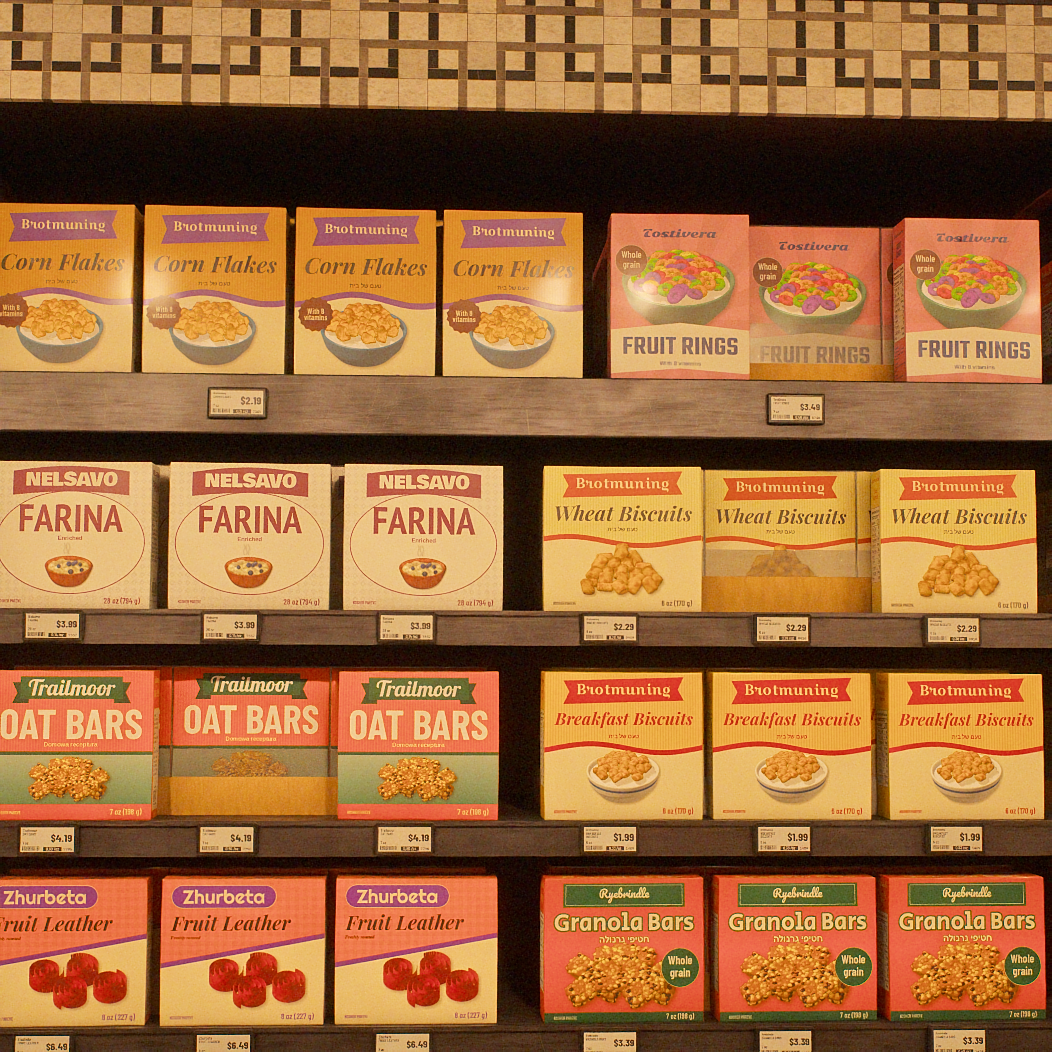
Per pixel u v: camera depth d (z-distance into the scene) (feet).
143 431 6.655
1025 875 6.798
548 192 7.784
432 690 6.683
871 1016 6.683
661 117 6.708
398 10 6.270
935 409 6.811
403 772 6.656
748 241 6.873
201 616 6.601
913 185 7.647
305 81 6.234
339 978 6.587
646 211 8.104
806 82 6.325
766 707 6.743
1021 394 6.833
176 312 6.741
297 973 6.581
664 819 6.698
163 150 7.167
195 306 6.745
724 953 6.657
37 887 6.553
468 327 6.792
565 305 6.824
